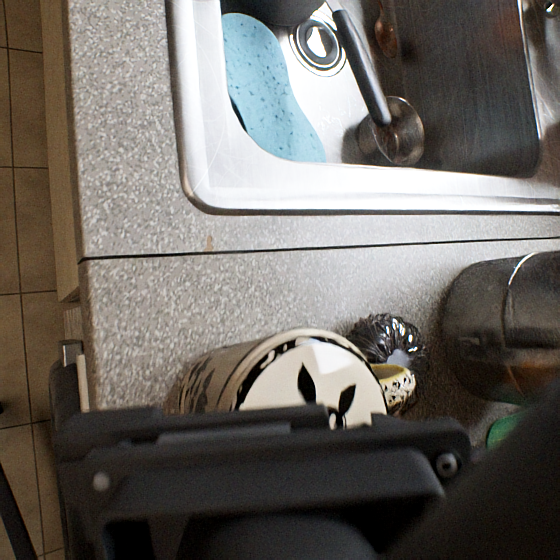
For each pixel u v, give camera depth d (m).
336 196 0.327
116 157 0.257
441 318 0.372
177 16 0.280
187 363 0.265
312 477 0.107
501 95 0.505
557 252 0.324
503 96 0.503
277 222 0.305
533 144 0.478
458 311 0.356
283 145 0.499
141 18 0.272
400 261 0.356
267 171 0.302
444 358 0.369
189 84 0.279
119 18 0.266
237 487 0.106
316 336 0.186
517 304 0.313
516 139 0.495
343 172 0.334
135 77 0.267
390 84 0.612
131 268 0.255
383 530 0.118
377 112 0.439
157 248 0.264
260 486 0.106
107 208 0.252
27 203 1.045
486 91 0.521
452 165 0.566
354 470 0.108
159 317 0.260
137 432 0.136
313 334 0.187
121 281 0.252
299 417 0.133
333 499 0.098
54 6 0.609
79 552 0.445
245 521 0.098
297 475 0.108
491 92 0.515
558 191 0.476
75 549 0.447
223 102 0.291
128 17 0.269
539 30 0.492
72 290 0.585
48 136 0.884
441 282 0.376
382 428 0.119
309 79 0.545
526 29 0.480
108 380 0.244
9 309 1.006
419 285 0.364
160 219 0.266
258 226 0.298
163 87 0.275
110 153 0.256
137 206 0.260
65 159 0.555
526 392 0.319
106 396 0.242
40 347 1.029
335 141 0.555
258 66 0.494
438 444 0.114
